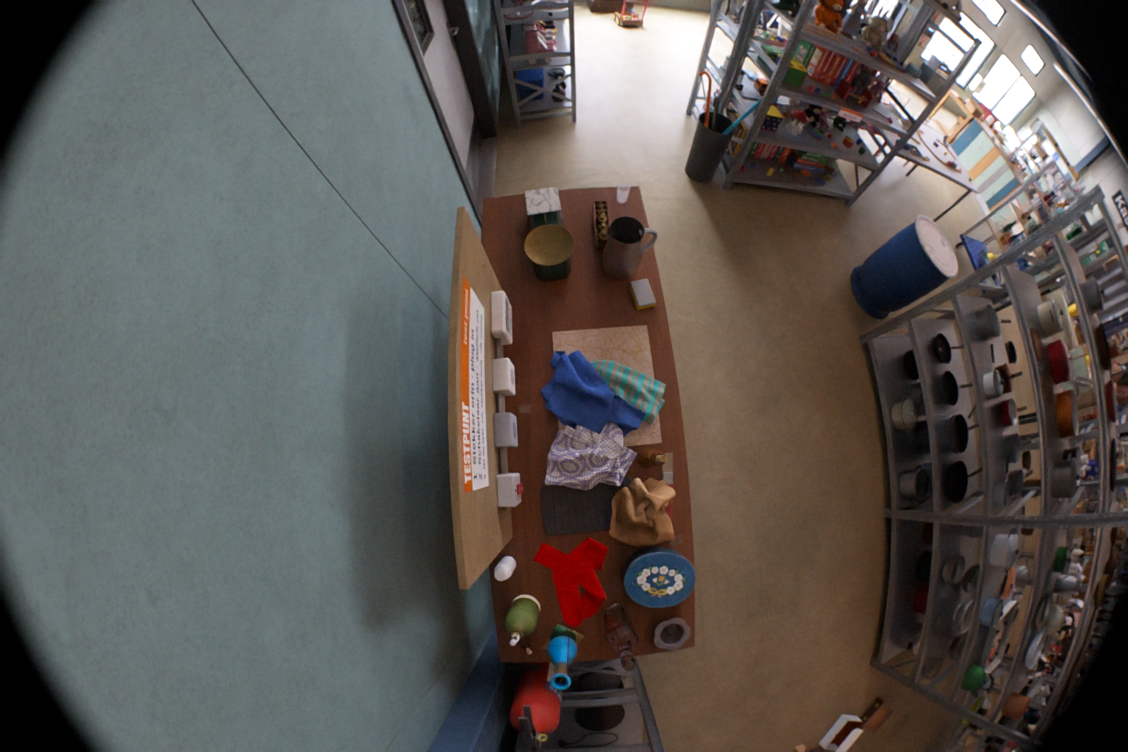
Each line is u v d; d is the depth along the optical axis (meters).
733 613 1.555
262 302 0.395
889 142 1.494
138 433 0.179
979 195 2.222
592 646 0.824
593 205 1.124
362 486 0.636
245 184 0.324
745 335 1.931
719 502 1.718
